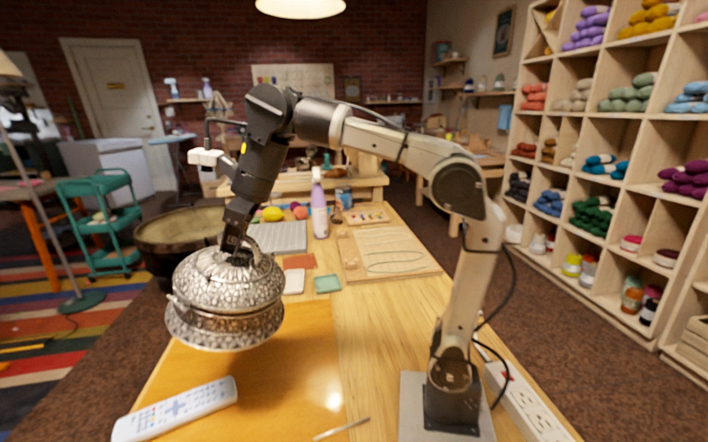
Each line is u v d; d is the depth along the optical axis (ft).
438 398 1.640
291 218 4.945
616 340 5.637
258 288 1.533
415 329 2.477
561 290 7.118
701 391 4.678
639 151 5.186
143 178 14.603
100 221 8.180
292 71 15.372
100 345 5.895
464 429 1.665
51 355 5.709
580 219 6.669
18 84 13.421
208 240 6.451
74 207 14.335
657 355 5.306
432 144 1.185
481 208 1.169
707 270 4.570
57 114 14.612
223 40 14.543
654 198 5.599
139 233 7.252
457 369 1.476
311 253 3.764
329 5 3.394
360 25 15.207
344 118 1.270
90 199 13.731
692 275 4.585
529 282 7.463
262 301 1.525
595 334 5.787
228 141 14.429
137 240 6.486
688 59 4.725
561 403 4.512
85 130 15.013
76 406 4.716
